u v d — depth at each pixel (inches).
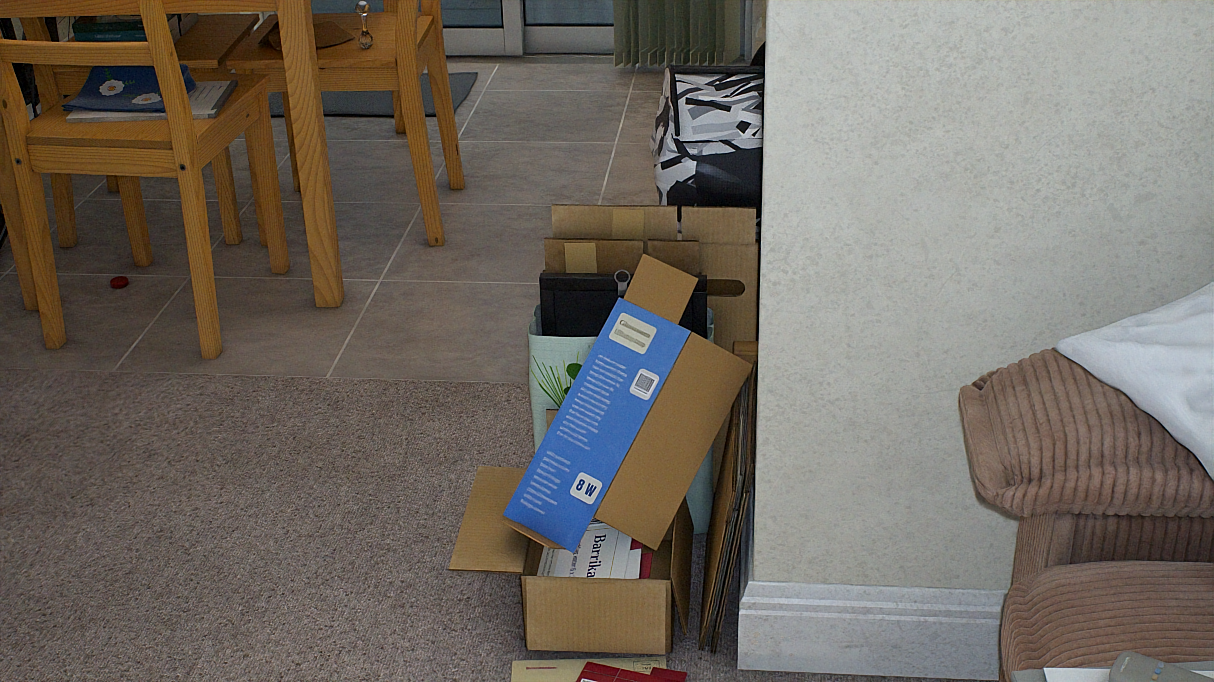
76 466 102.78
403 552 92.84
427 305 123.83
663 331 86.56
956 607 78.95
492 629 85.89
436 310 122.95
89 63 106.60
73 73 129.11
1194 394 55.89
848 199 69.35
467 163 152.96
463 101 170.71
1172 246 68.76
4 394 112.17
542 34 184.66
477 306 123.41
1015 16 64.56
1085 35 64.62
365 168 152.50
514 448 103.43
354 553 92.88
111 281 128.56
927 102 66.78
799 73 66.77
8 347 119.10
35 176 113.63
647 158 152.83
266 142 124.26
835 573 79.38
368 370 114.07
